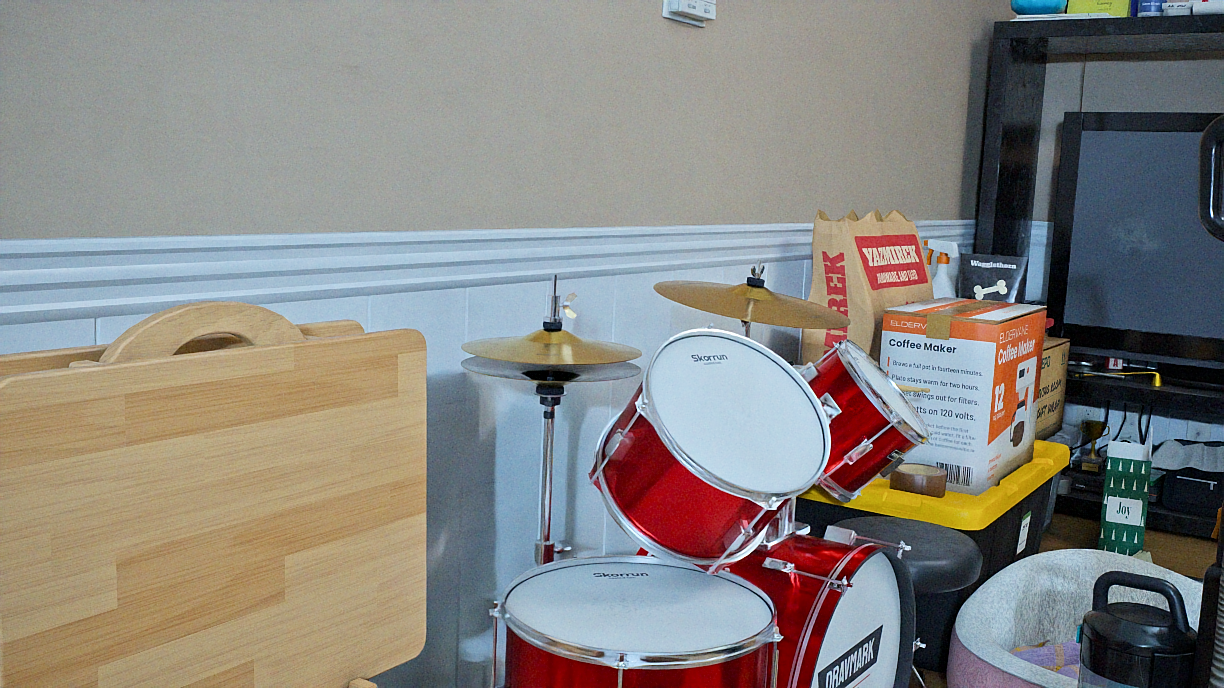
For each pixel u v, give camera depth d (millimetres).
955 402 2409
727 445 1502
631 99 2120
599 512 2159
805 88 2718
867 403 1896
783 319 1703
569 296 1655
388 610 1269
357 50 1562
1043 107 4019
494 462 1884
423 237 1661
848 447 1911
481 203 1807
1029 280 4082
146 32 1302
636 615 1449
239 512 1092
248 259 1422
